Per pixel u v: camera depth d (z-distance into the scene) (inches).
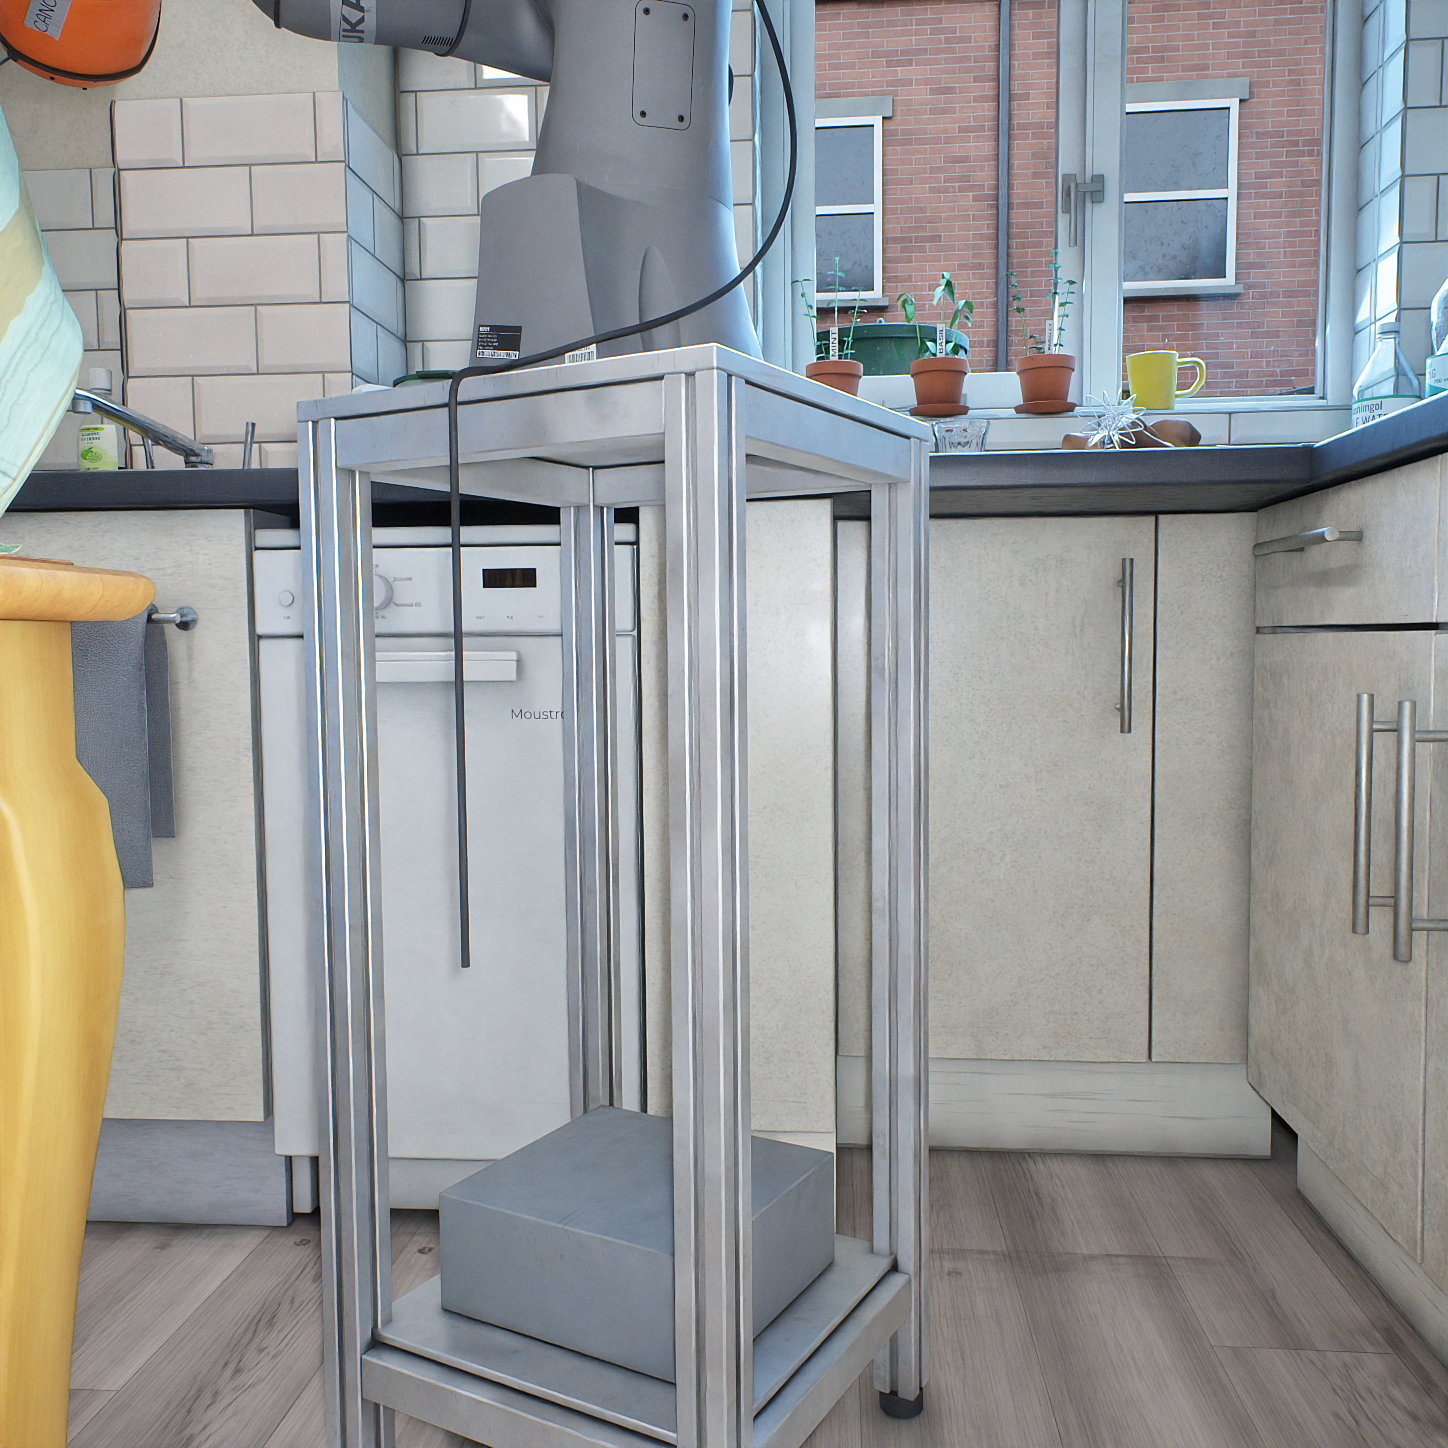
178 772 59.99
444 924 59.66
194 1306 55.70
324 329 75.64
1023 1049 68.18
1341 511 52.77
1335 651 53.43
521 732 58.73
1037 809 67.28
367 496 40.87
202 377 76.59
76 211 86.76
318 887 41.11
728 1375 34.75
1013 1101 71.18
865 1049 68.93
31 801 21.89
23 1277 22.28
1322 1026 55.05
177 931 60.51
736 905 34.62
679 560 33.73
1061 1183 67.24
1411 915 43.50
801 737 57.29
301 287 75.58
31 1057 21.79
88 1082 23.47
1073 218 86.01
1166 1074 70.33
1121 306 88.11
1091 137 86.96
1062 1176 68.11
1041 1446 45.52
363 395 38.85
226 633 59.34
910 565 44.75
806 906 57.77
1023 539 66.43
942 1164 69.77
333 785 40.50
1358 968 51.23
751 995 58.27
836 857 69.18
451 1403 39.72
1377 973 49.44
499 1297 42.10
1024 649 66.79
